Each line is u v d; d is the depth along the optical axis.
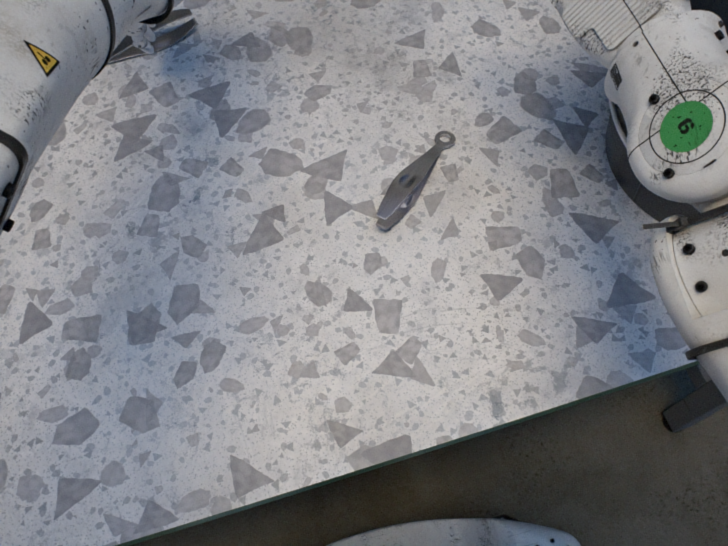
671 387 1.321
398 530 0.907
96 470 0.545
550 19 0.791
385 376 0.578
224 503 0.529
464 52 0.767
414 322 0.602
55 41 0.281
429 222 0.654
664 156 0.344
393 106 0.730
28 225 0.667
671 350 0.581
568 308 0.604
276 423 0.560
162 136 0.719
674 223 0.344
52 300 0.624
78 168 0.701
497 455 1.266
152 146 0.713
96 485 0.539
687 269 0.339
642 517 1.203
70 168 0.702
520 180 0.676
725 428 1.277
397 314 0.607
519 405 0.561
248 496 0.532
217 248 0.647
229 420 0.563
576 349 0.584
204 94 0.748
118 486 0.538
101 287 0.630
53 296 0.627
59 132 0.727
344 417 0.561
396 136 0.709
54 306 0.621
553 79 0.743
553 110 0.720
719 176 0.322
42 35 0.275
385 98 0.736
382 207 0.625
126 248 0.650
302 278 0.628
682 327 0.338
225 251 0.645
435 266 0.630
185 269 0.637
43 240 0.658
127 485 0.538
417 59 0.764
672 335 0.588
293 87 0.748
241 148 0.707
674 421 1.239
